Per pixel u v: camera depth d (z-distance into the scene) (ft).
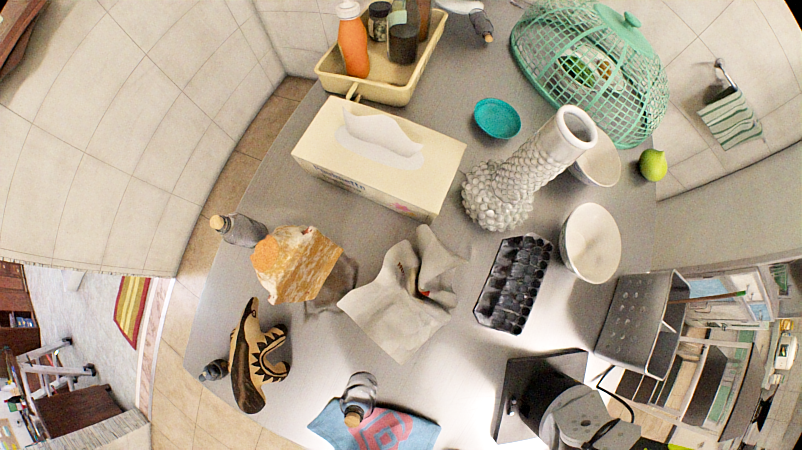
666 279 0.701
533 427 0.740
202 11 1.739
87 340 2.950
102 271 1.824
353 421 0.638
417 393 0.957
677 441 2.121
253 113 3.854
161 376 3.018
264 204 1.102
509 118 1.172
